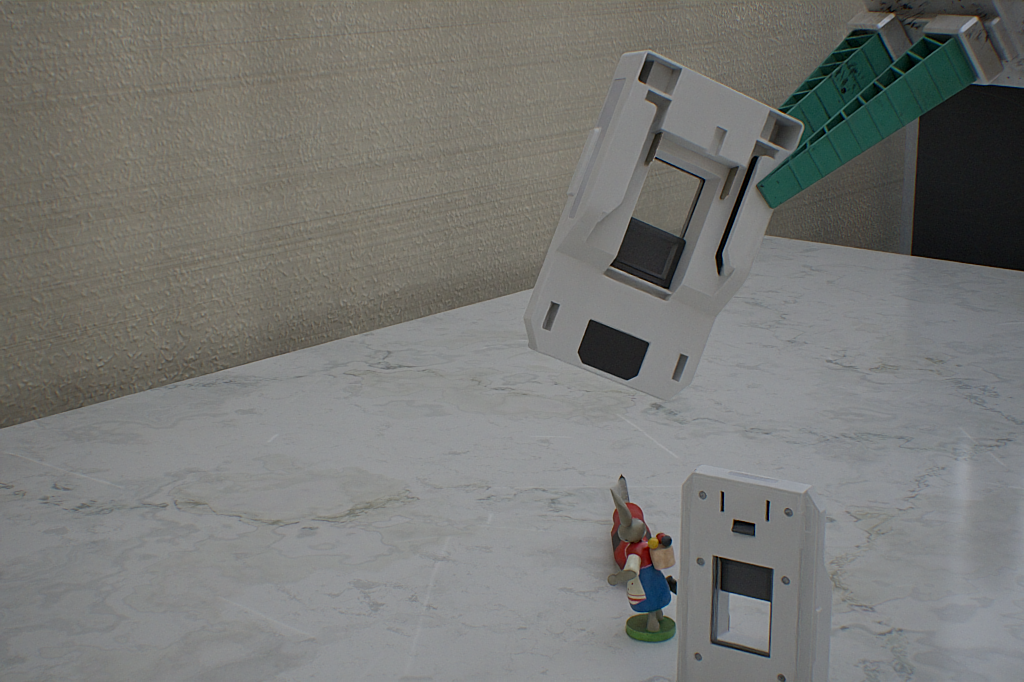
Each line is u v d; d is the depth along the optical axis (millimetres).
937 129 2273
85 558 1116
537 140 1976
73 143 1464
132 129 1512
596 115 2060
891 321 1756
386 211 1791
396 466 1300
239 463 1308
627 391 1502
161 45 1522
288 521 1183
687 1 2177
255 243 1650
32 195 1439
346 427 1399
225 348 1641
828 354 1625
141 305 1551
